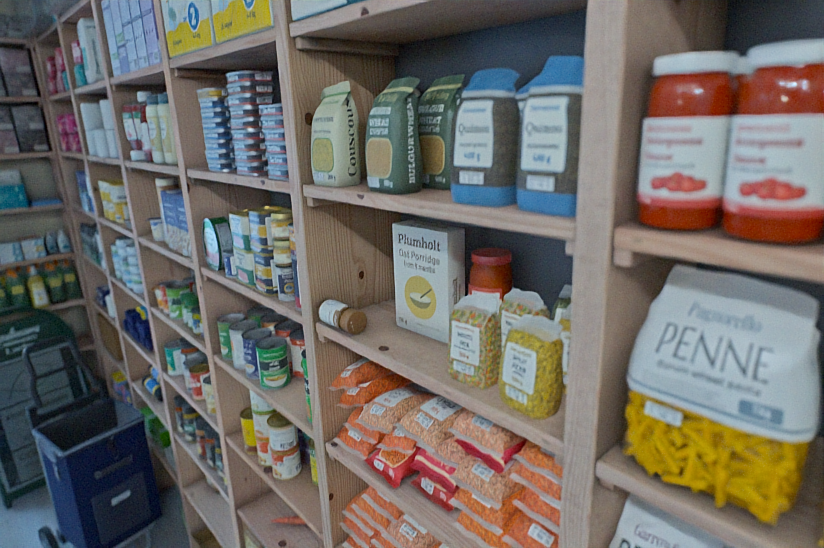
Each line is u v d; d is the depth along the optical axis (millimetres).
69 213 2718
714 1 562
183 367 1890
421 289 900
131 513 2191
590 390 559
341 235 1001
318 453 1093
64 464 1980
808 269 395
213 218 1355
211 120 1201
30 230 2777
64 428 2195
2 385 2553
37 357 2665
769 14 563
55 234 2815
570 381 576
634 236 491
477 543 803
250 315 1483
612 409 583
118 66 1625
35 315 2659
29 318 2640
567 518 620
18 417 2603
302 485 1335
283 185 981
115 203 2072
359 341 906
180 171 1365
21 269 2749
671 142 456
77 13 1873
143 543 2342
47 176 2782
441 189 803
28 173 2726
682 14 520
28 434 2635
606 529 636
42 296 2714
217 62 1184
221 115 1196
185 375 1809
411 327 942
